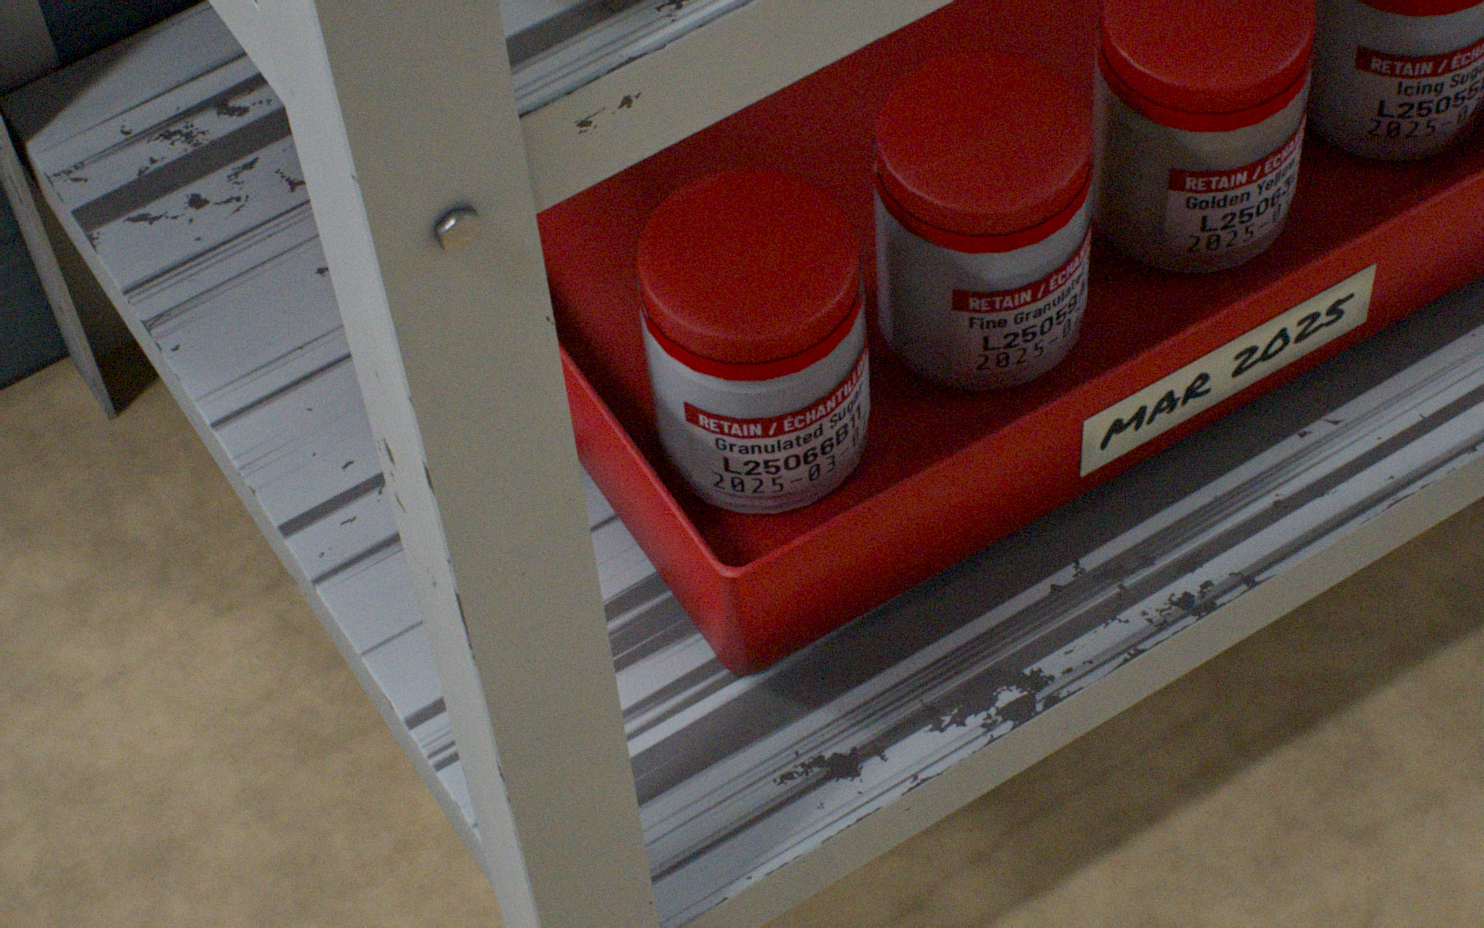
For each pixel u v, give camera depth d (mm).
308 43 553
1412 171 1031
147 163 1066
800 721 927
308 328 1021
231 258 1040
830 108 1060
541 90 596
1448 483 971
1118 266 1015
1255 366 964
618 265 1026
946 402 987
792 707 930
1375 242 948
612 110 606
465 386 637
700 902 895
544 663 734
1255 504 963
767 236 907
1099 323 1002
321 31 539
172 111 1079
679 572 929
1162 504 964
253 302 1029
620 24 605
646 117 614
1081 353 995
